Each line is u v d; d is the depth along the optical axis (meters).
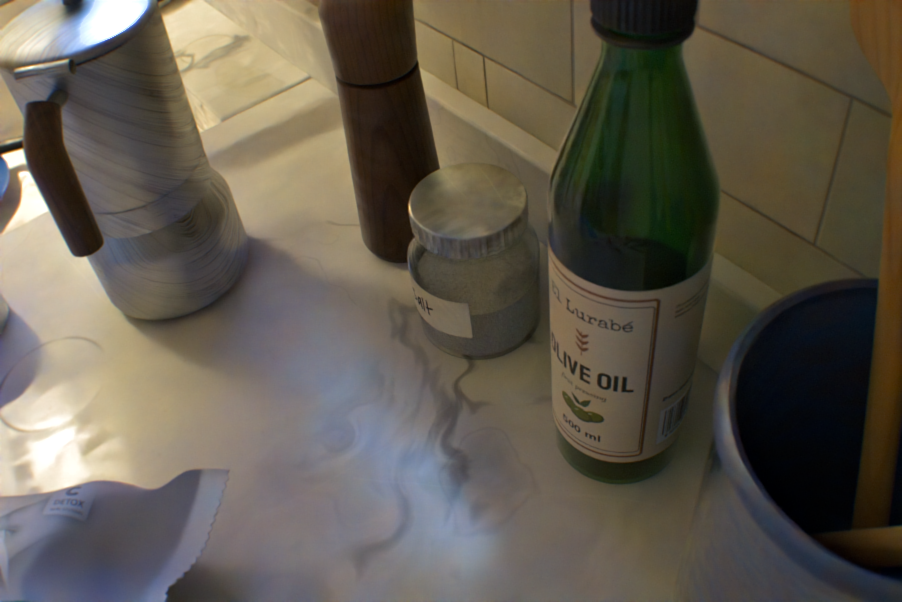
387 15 0.384
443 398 0.418
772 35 0.301
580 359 0.318
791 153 0.324
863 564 0.239
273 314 0.470
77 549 0.295
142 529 0.319
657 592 0.336
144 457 0.406
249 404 0.425
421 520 0.370
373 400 0.421
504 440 0.397
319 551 0.362
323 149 0.582
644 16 0.224
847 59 0.280
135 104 0.383
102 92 0.368
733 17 0.312
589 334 0.304
